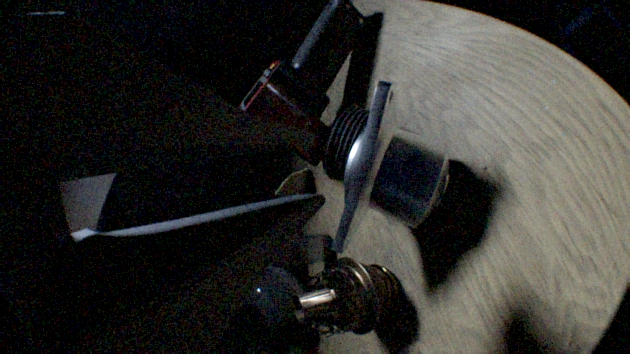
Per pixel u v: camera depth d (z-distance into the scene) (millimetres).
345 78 234
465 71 100
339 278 129
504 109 78
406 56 146
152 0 735
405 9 139
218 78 962
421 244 130
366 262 184
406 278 137
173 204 554
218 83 903
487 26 77
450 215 111
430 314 107
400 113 157
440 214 118
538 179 60
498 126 83
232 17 1021
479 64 89
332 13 170
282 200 67
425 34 125
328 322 125
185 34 983
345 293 118
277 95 187
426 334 104
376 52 181
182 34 975
